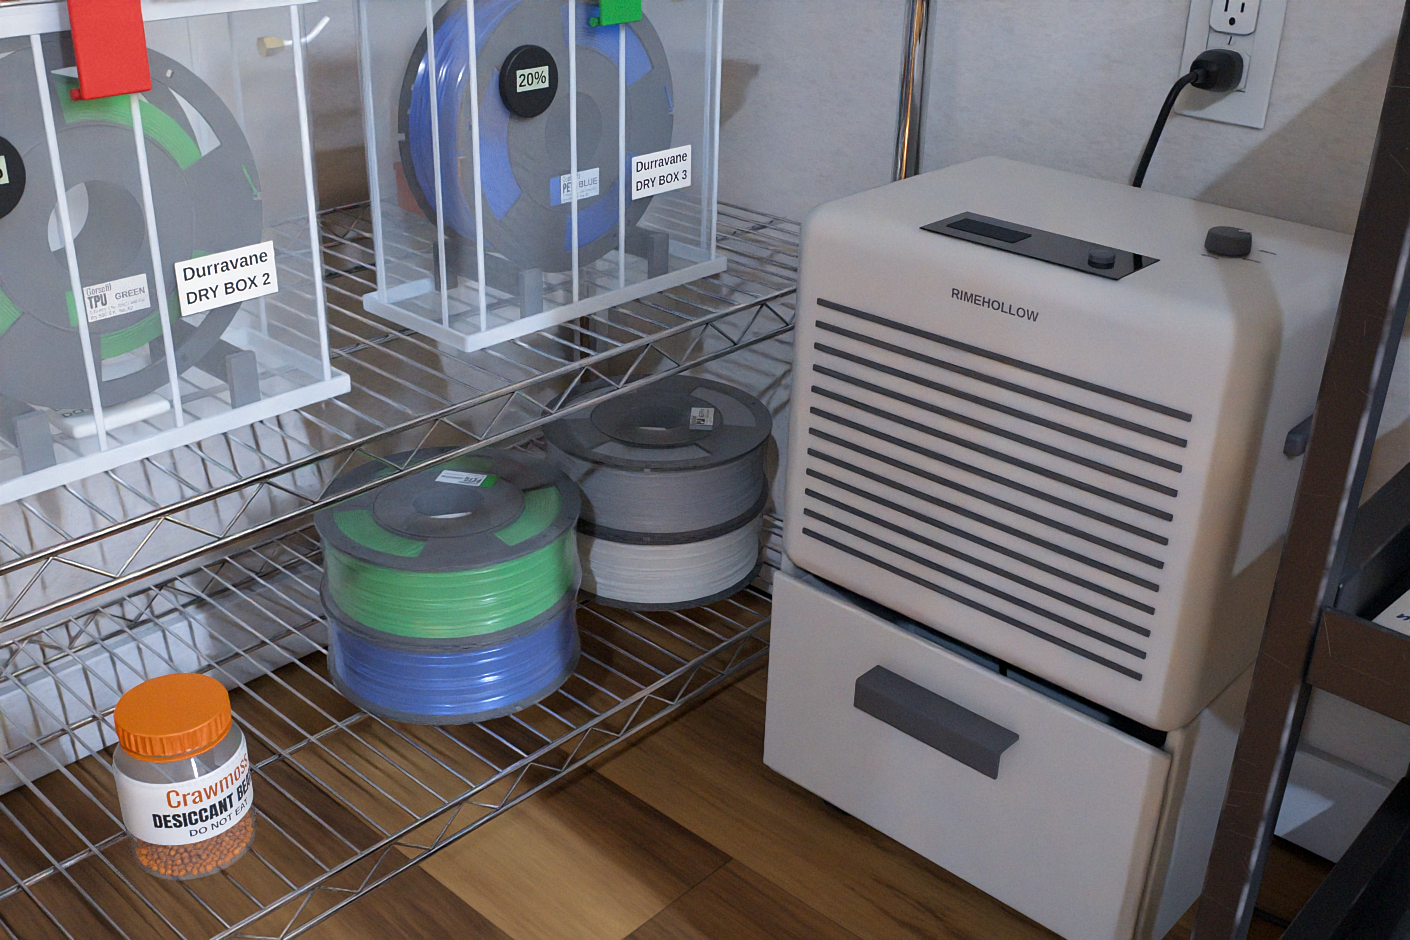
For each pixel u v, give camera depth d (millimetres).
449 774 1226
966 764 971
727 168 1375
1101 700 915
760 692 1349
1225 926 693
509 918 1074
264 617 1323
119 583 731
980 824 1015
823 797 1124
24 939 1038
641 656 1398
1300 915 906
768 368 1421
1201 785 957
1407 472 728
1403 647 587
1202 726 914
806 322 983
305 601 1353
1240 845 673
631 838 1159
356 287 1299
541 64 900
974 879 1036
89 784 1198
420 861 972
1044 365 864
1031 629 930
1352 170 983
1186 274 844
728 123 1357
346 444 813
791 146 1314
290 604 1341
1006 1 1122
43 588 1162
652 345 983
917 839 1065
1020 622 936
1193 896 1036
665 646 1415
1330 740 1129
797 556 1061
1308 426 860
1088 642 905
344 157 1246
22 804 1172
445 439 1439
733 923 1077
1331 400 577
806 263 968
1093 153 1112
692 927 1072
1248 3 988
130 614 1231
